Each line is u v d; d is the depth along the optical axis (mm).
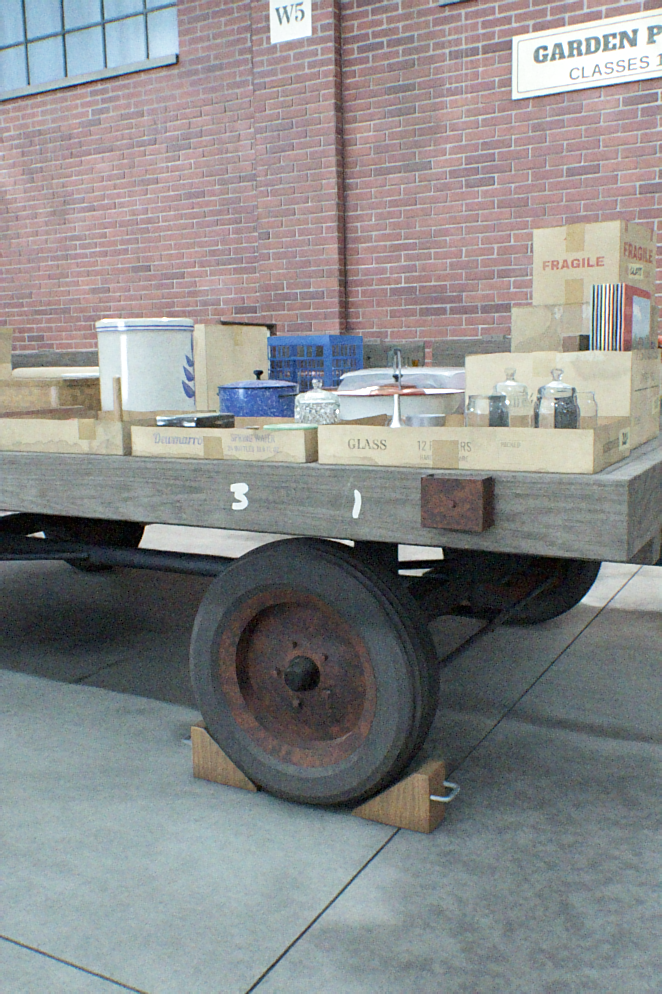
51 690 2843
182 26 6375
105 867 1838
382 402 2075
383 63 5717
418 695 1894
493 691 2754
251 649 2141
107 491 1915
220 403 2385
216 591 2071
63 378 2870
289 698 2085
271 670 2098
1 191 7394
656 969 1500
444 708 2629
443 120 5583
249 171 6277
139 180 6729
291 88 5932
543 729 2468
